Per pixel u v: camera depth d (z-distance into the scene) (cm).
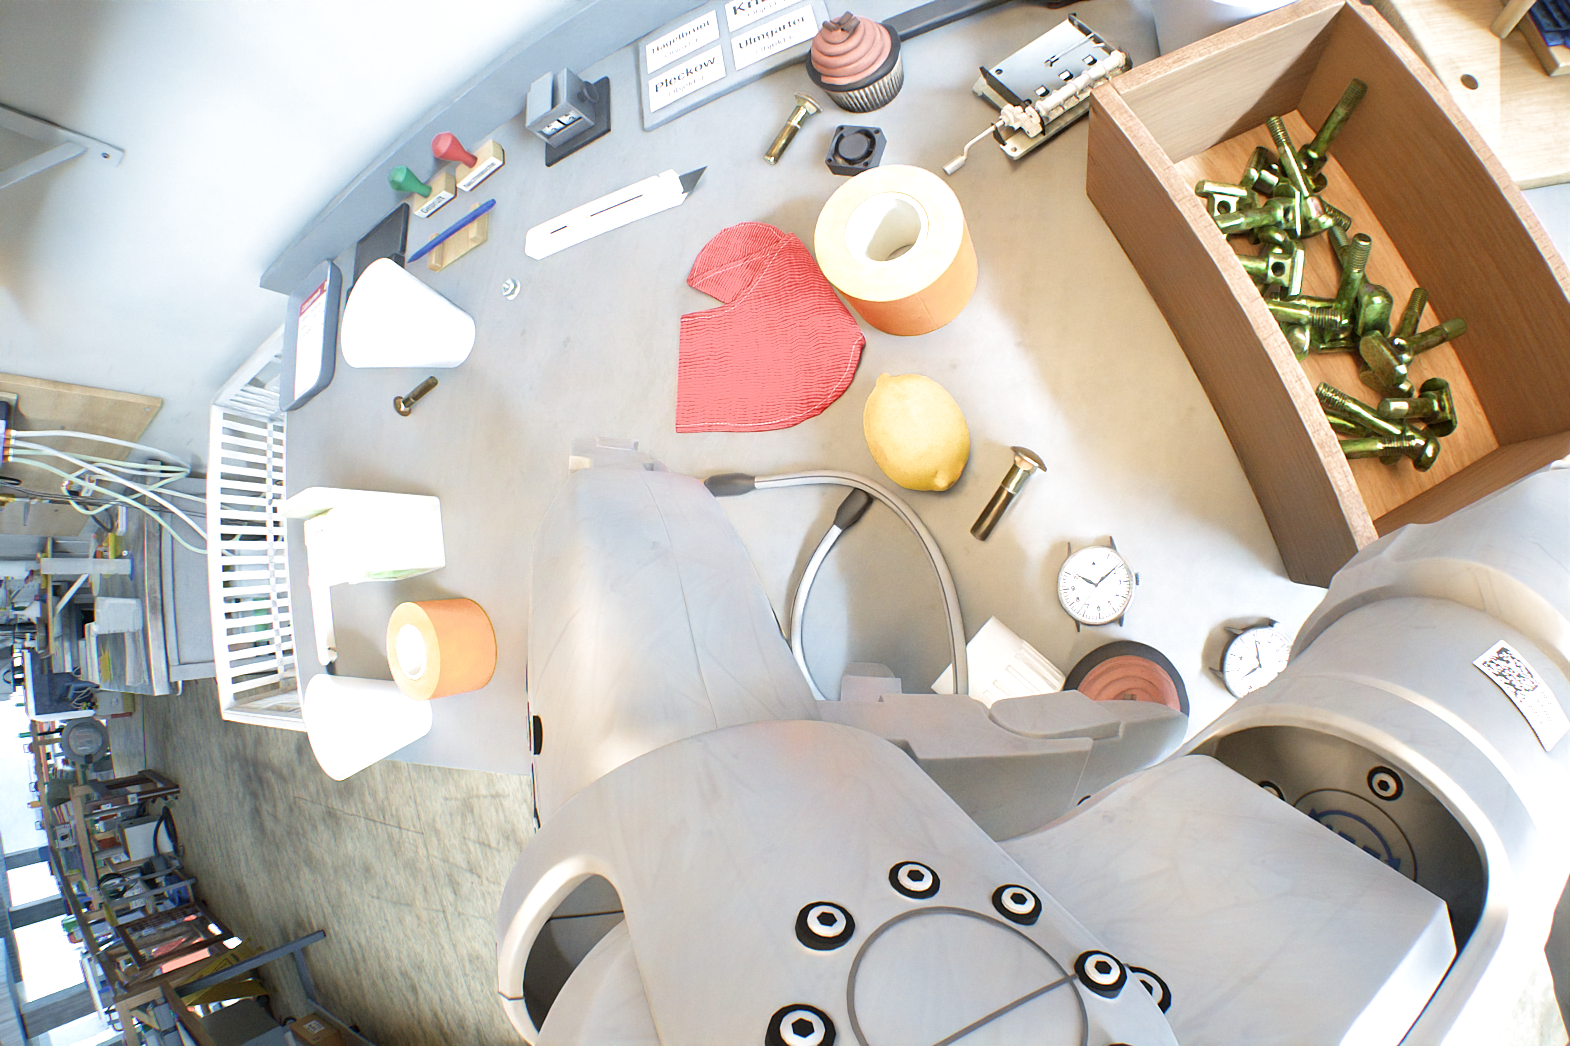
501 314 50.3
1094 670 27.3
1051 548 32.4
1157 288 29.3
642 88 45.3
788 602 38.0
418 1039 187.2
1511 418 20.4
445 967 177.2
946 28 36.3
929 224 29.9
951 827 5.2
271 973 256.3
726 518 11.3
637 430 43.3
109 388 75.9
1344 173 26.0
